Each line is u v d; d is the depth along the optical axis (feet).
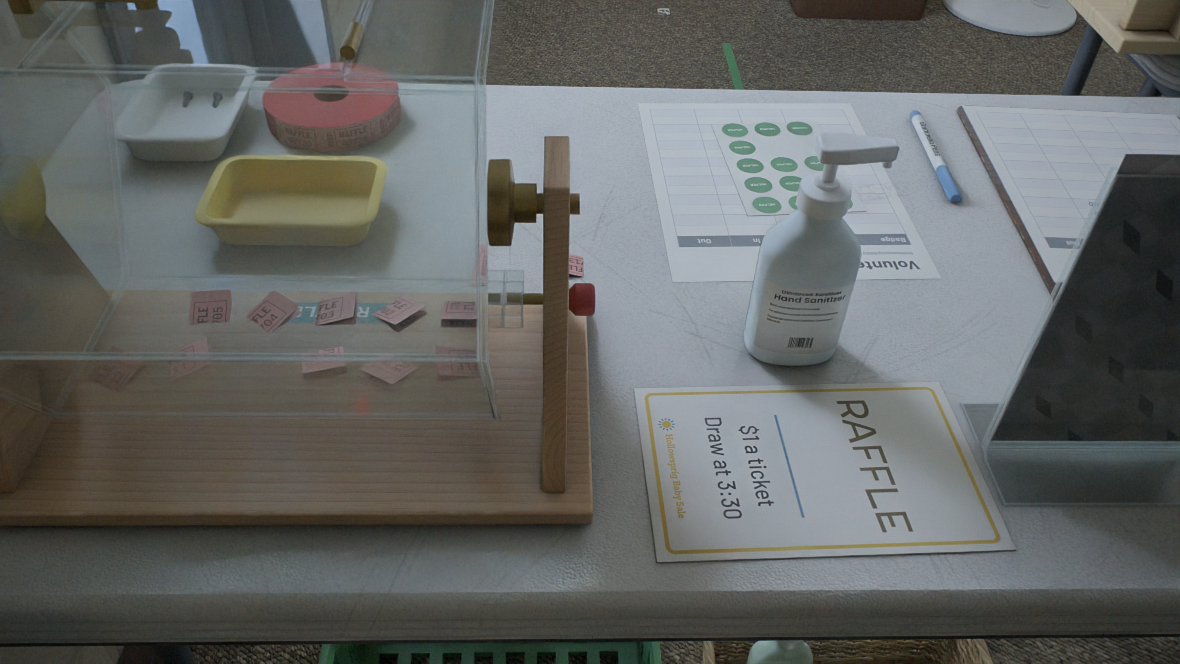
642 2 9.497
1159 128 3.078
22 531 1.809
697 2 9.544
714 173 2.811
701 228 2.605
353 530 1.837
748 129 3.002
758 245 2.557
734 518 1.886
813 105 3.134
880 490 1.951
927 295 2.428
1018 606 1.790
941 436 2.067
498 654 4.224
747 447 2.024
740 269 2.478
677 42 8.865
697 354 2.236
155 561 1.771
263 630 1.772
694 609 1.762
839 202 1.927
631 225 2.606
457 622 1.768
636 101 3.114
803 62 8.655
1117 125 3.082
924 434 2.069
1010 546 1.859
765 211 2.671
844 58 8.744
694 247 2.541
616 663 4.255
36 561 1.762
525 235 2.555
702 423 2.070
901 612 1.788
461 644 4.253
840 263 2.012
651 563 1.806
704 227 2.609
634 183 2.759
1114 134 3.039
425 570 1.777
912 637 2.135
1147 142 3.009
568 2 9.434
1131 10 3.467
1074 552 1.859
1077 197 2.763
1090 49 4.630
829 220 1.966
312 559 1.786
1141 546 1.875
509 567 1.788
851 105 3.146
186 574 1.753
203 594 1.724
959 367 2.235
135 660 3.958
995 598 1.784
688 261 2.495
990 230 2.648
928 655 4.290
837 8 9.283
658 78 8.331
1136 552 1.864
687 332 2.292
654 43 8.832
